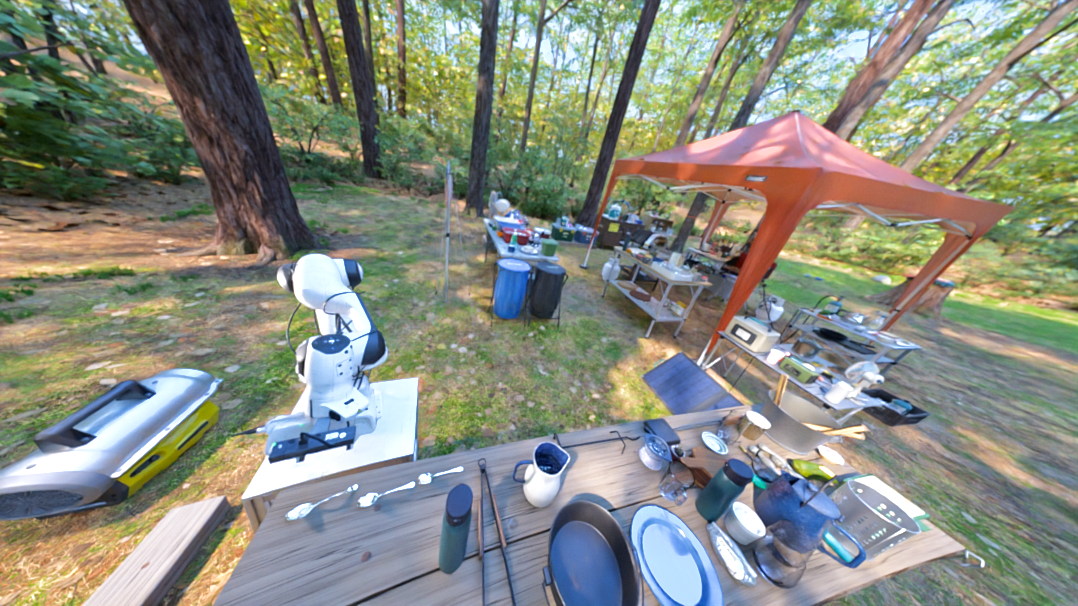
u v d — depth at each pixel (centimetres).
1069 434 348.6
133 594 107.0
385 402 124.7
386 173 1003.7
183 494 135.3
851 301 738.6
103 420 127.4
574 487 89.1
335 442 57.1
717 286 571.4
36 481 112.7
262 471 95.5
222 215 316.3
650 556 77.8
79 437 121.1
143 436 130.4
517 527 76.9
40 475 113.7
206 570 117.4
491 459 91.7
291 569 64.7
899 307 380.6
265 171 318.7
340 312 82.1
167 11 252.5
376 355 73.9
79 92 422.4
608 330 342.0
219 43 270.9
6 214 316.7
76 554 120.4
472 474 86.5
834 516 82.5
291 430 63.5
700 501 90.3
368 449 105.8
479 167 726.3
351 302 80.5
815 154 294.4
